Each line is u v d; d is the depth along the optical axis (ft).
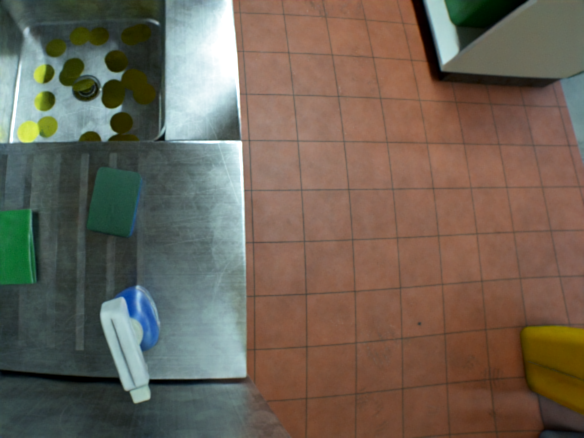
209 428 1.230
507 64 4.604
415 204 4.866
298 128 5.125
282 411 4.342
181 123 2.055
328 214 4.867
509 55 4.378
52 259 1.909
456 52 4.937
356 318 4.568
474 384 4.314
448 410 4.255
